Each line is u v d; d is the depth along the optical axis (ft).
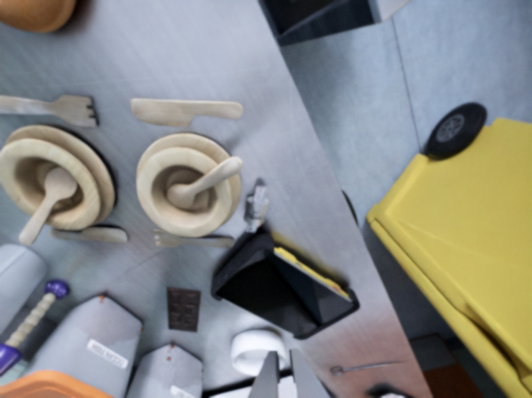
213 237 1.212
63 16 0.689
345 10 0.952
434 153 3.340
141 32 0.753
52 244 1.294
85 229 1.199
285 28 2.365
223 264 1.337
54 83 0.844
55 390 1.107
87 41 0.771
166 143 0.913
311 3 2.252
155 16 0.729
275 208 1.112
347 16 0.961
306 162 0.979
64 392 1.123
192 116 0.870
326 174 1.006
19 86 0.853
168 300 1.525
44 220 1.038
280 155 0.966
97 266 1.382
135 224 1.195
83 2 0.716
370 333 1.683
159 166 0.895
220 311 1.594
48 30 0.712
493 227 2.546
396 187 3.828
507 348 2.243
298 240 1.218
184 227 1.056
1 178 0.947
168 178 0.999
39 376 1.062
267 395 0.590
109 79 0.831
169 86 0.837
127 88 0.845
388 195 3.947
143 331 1.772
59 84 0.845
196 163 0.880
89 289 1.508
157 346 1.894
